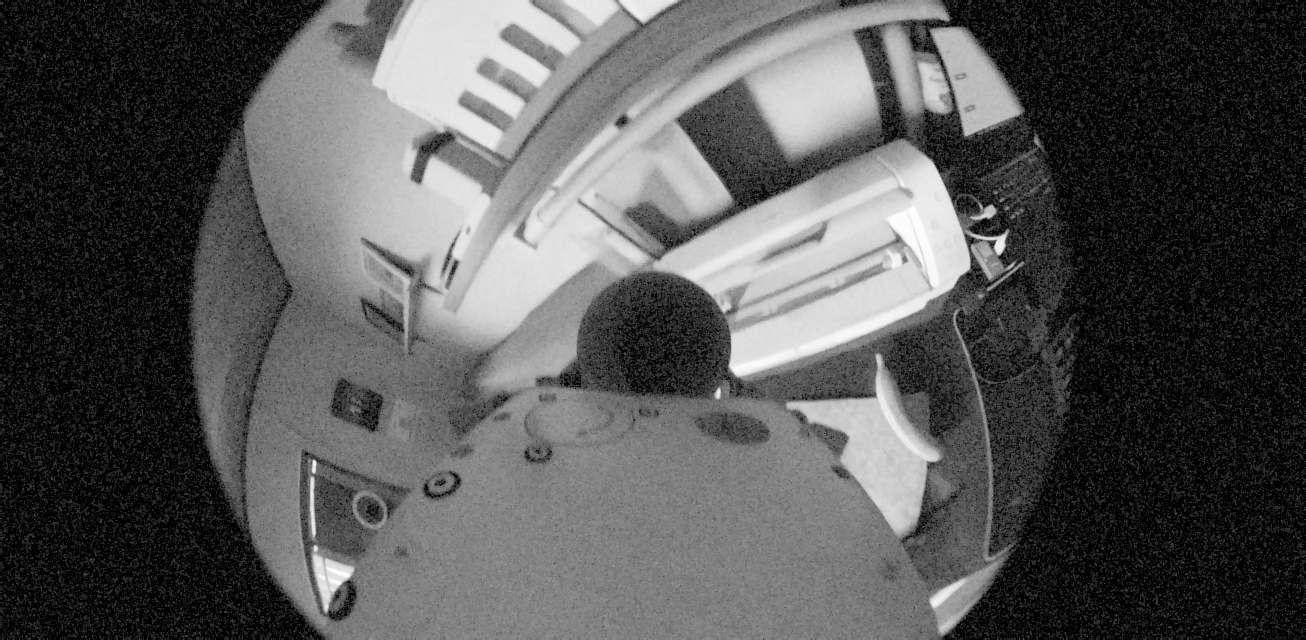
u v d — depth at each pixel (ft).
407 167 0.623
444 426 4.858
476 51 0.207
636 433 0.176
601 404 0.235
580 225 2.100
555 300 2.578
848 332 0.859
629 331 0.728
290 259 1.493
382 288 2.540
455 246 0.515
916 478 0.429
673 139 1.038
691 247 1.214
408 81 0.200
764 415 0.217
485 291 2.862
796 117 1.126
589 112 0.289
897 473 0.513
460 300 0.694
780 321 1.095
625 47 0.200
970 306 0.414
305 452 1.587
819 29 0.214
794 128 1.204
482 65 0.247
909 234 0.599
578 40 0.234
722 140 1.399
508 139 0.390
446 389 5.279
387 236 1.866
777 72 0.878
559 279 2.725
